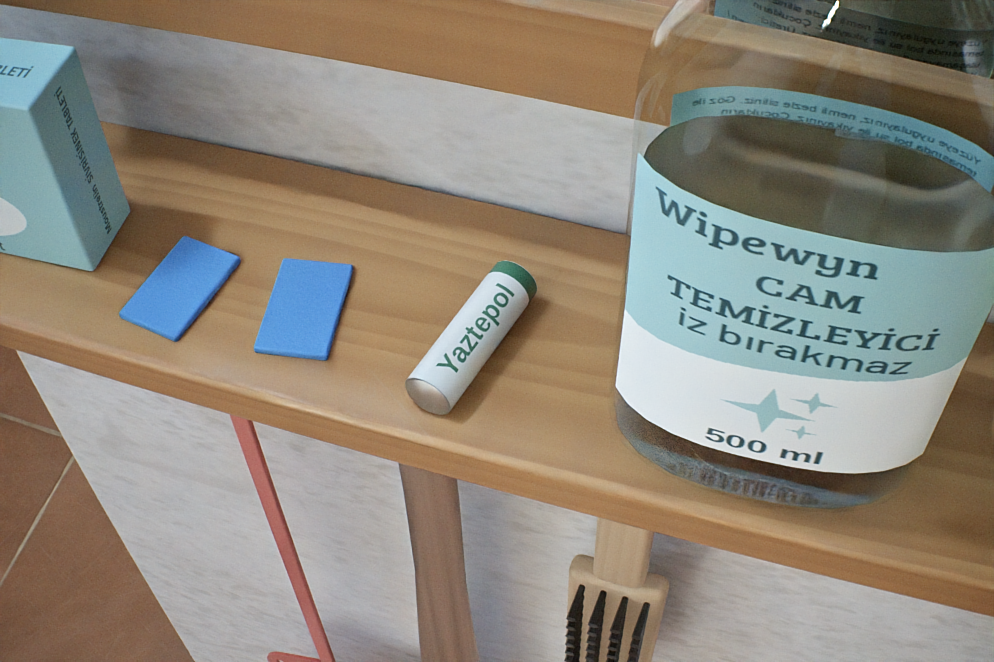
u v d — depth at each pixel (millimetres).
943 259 226
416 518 510
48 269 369
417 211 380
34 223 354
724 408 281
